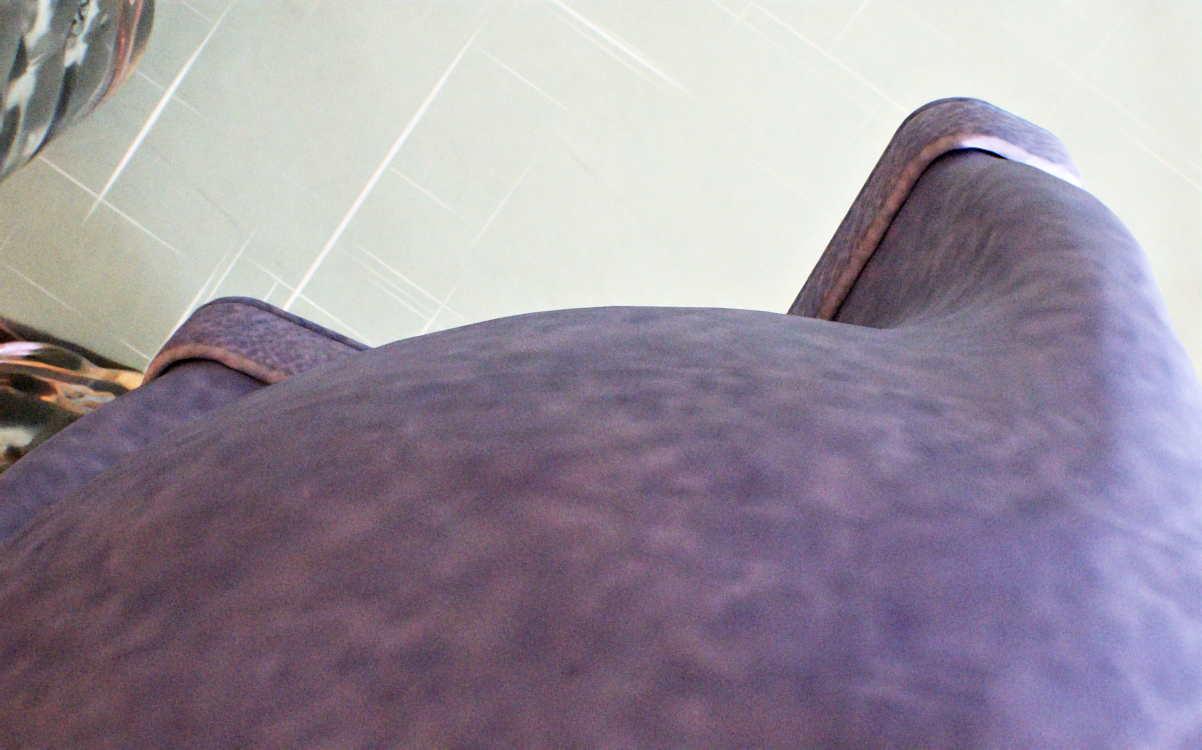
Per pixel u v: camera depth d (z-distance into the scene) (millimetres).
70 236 261
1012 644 100
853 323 147
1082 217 130
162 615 105
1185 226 246
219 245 260
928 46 244
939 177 142
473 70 251
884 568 101
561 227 254
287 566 104
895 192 147
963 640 99
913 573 101
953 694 97
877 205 148
